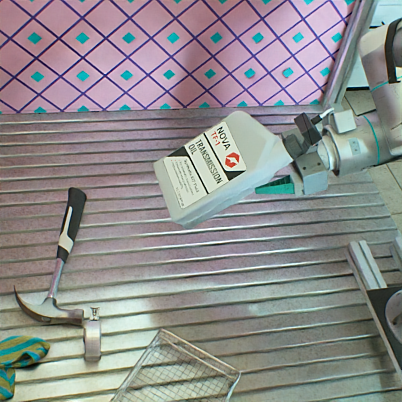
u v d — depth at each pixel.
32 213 1.374
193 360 1.177
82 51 1.486
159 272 1.316
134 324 1.225
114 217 1.399
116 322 1.222
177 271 1.324
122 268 1.324
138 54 1.526
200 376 1.157
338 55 1.654
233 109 1.714
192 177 1.123
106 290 1.268
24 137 1.529
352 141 1.094
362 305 1.347
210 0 1.456
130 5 1.421
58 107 1.596
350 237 1.458
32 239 1.327
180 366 1.178
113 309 1.241
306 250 1.423
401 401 1.194
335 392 1.187
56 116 1.595
